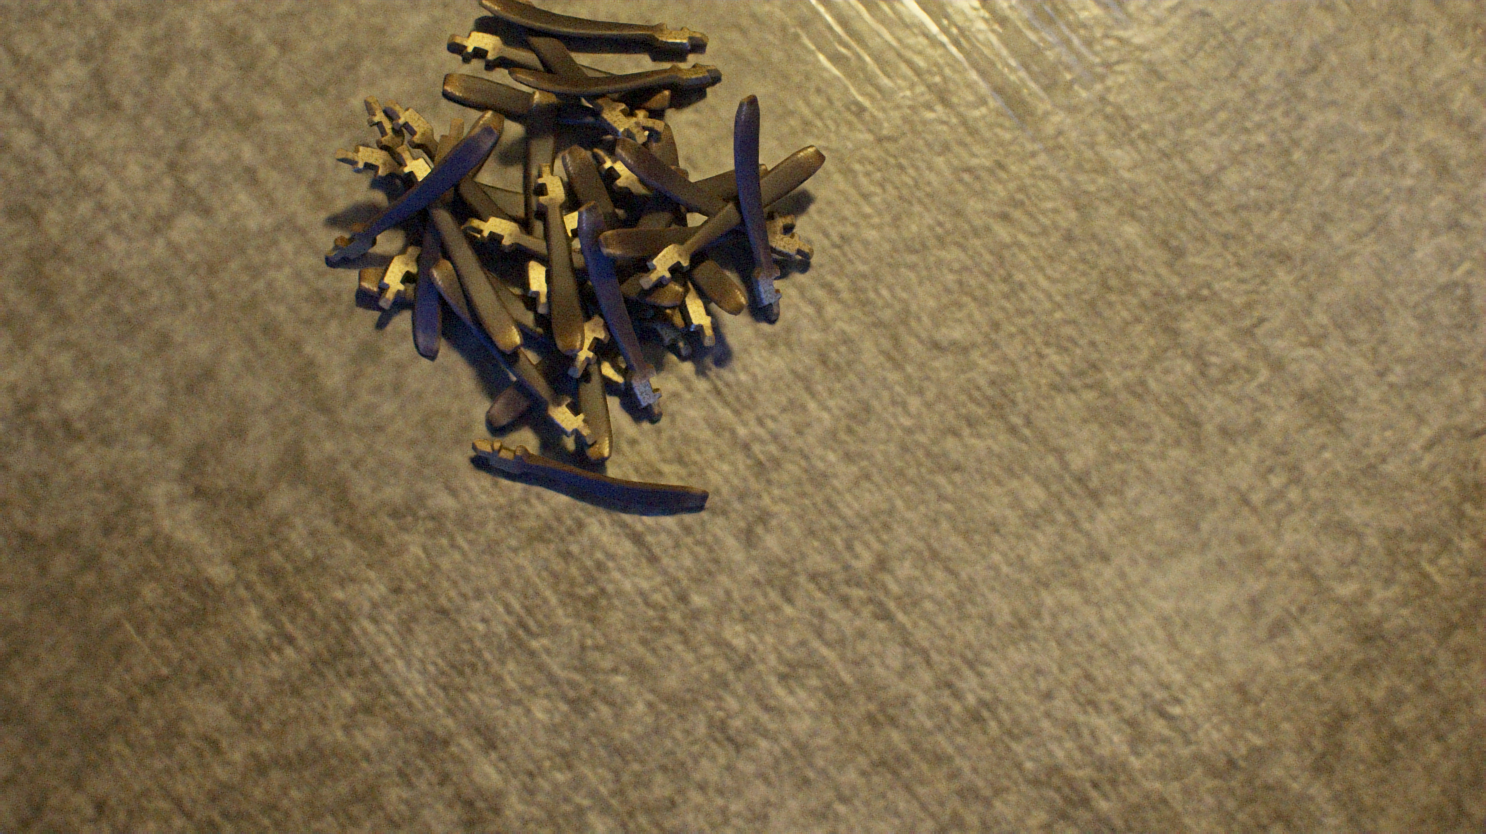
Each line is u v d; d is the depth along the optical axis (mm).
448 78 1163
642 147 1125
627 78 1151
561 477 1124
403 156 1131
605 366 1134
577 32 1164
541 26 1163
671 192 1130
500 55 1165
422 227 1141
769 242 1139
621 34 1165
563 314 1113
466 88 1163
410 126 1139
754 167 1129
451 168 1117
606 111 1142
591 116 1151
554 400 1120
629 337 1125
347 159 1128
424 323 1136
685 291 1135
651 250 1124
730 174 1154
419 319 1136
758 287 1137
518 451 1122
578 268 1130
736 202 1134
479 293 1125
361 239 1138
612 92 1146
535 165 1149
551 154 1151
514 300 1138
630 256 1117
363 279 1138
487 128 1112
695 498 1123
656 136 1149
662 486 1120
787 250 1141
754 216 1132
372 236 1137
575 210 1152
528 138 1152
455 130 1134
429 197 1124
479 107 1163
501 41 1166
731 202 1134
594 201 1108
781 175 1140
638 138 1135
